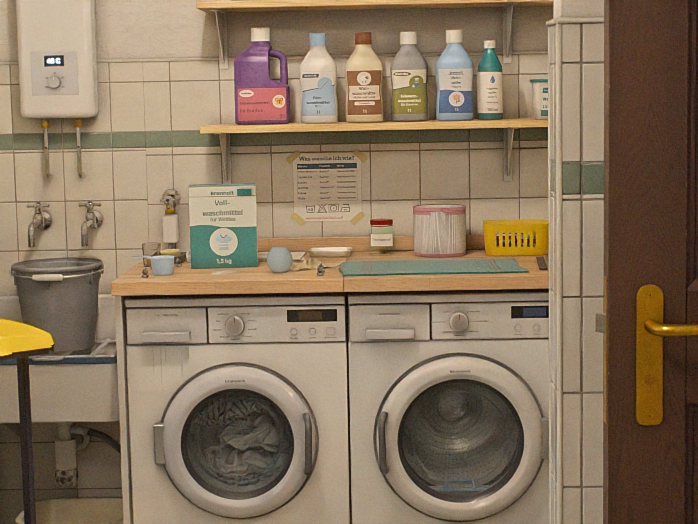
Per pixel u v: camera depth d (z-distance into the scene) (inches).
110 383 167.30
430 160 177.30
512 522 157.82
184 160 177.86
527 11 175.19
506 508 157.67
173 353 156.30
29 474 149.83
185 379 156.61
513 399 154.43
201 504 156.52
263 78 169.74
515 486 155.49
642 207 83.55
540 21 175.30
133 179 178.25
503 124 166.75
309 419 153.94
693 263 84.28
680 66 82.63
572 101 88.71
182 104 177.05
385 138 177.08
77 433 174.46
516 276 152.97
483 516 156.47
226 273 159.25
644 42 82.44
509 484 155.64
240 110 170.42
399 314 155.10
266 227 178.65
